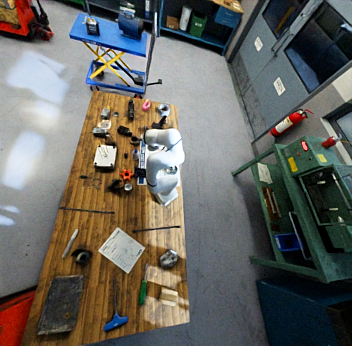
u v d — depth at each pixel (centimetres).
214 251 179.0
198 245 177.0
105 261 79.6
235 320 155.7
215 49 395.3
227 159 245.5
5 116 179.6
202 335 143.5
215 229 190.7
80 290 72.2
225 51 390.9
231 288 167.2
